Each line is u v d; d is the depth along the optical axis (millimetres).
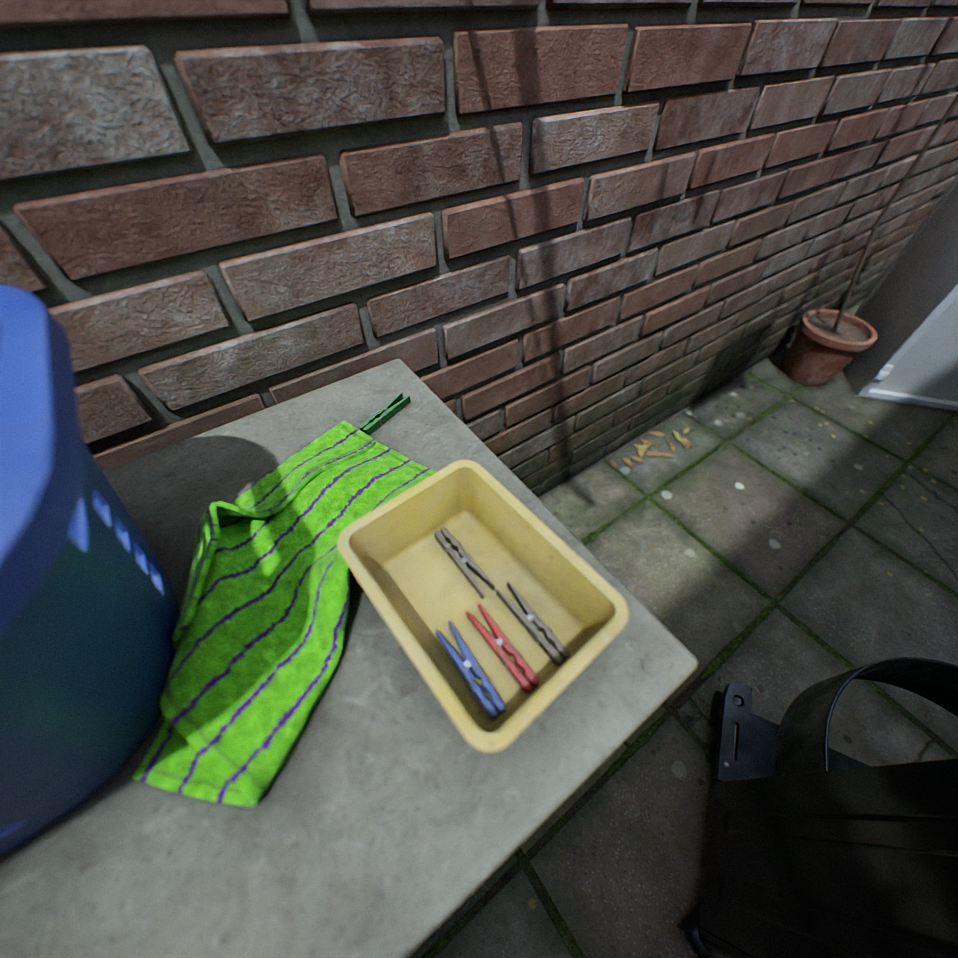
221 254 384
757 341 1435
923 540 1107
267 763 245
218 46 301
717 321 1141
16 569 126
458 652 301
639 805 747
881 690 871
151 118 301
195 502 391
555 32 425
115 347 378
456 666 295
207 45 298
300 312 462
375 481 386
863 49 737
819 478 1245
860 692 867
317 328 479
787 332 1569
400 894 223
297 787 253
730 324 1189
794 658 911
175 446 437
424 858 233
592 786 766
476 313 613
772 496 1199
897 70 850
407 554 351
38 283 321
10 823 201
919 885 340
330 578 303
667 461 1285
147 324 381
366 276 472
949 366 1359
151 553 307
